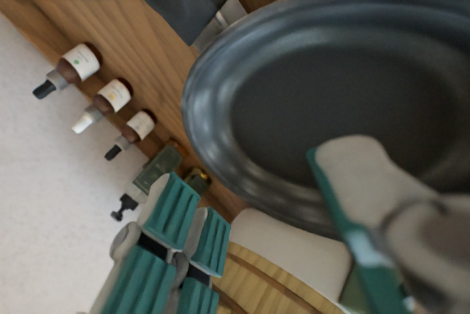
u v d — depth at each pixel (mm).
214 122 192
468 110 84
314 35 96
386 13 71
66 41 272
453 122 91
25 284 269
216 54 109
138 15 164
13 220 260
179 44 160
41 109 270
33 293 274
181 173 370
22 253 266
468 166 96
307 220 192
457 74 78
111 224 322
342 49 96
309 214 193
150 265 56
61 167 285
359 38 88
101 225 315
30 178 267
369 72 96
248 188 229
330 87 112
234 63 129
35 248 273
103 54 247
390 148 117
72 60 230
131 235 60
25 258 268
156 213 62
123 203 272
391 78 93
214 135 205
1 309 258
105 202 316
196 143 204
